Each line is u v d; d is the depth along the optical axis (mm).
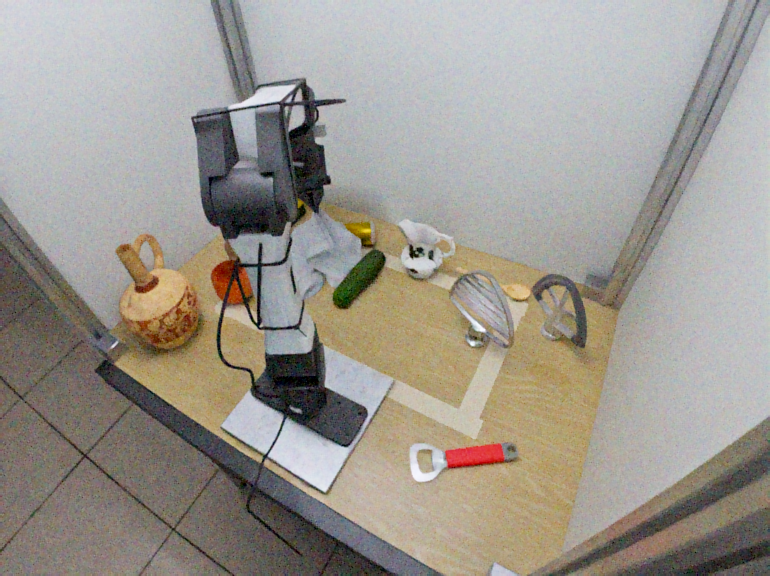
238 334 808
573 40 563
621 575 230
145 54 703
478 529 555
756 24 415
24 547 1306
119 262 802
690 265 446
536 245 840
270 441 647
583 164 679
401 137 828
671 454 318
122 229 785
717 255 372
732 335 288
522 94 653
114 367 772
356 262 901
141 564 1277
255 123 414
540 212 784
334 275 881
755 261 289
